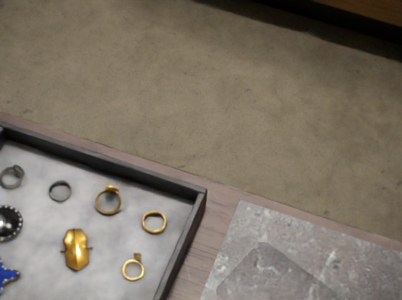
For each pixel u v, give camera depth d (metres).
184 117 2.102
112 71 2.158
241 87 2.144
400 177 2.040
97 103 2.115
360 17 2.186
